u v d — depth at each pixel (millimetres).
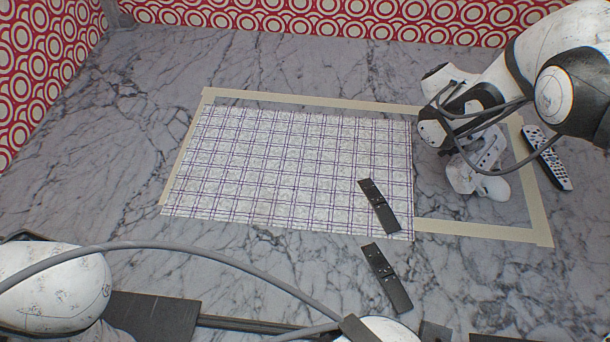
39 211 1044
